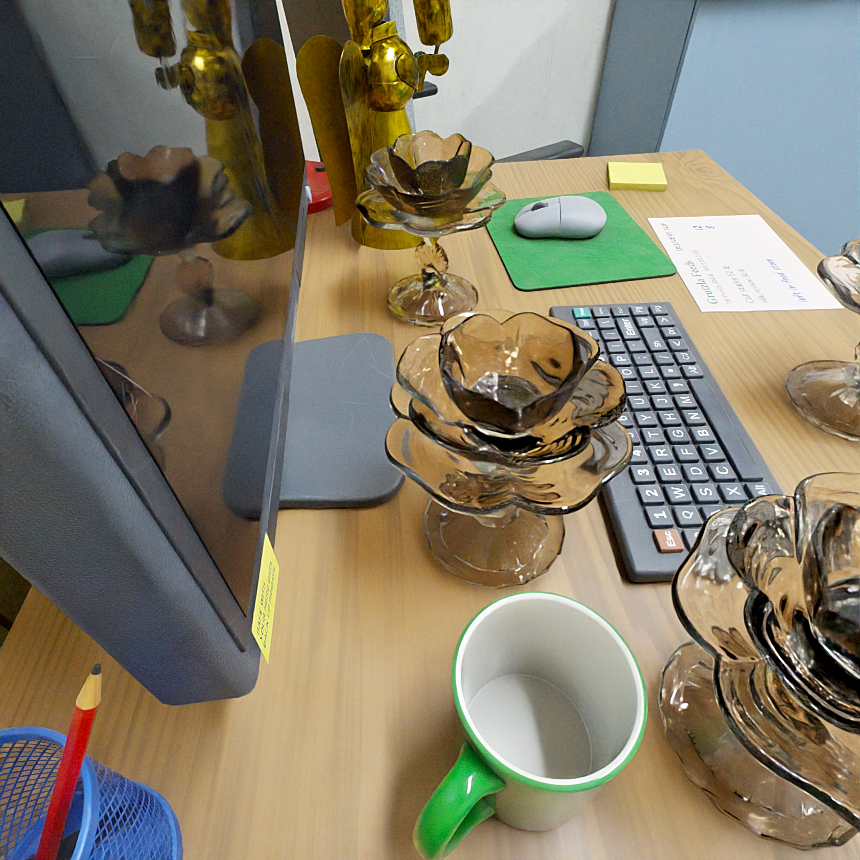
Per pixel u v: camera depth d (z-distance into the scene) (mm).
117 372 136
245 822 280
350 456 431
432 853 214
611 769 207
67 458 125
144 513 149
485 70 1603
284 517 408
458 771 217
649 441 424
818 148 1343
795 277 614
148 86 175
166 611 176
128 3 167
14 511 134
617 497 393
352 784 289
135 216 155
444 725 307
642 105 1385
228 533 207
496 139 1736
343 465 425
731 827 274
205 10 250
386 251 688
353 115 572
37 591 372
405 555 383
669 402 453
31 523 138
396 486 412
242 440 237
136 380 145
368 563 379
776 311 573
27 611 363
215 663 207
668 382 471
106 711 318
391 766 294
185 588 173
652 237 692
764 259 643
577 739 295
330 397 481
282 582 371
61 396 118
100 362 128
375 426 454
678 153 878
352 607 357
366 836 274
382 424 455
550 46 1575
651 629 342
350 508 412
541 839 271
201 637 192
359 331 570
